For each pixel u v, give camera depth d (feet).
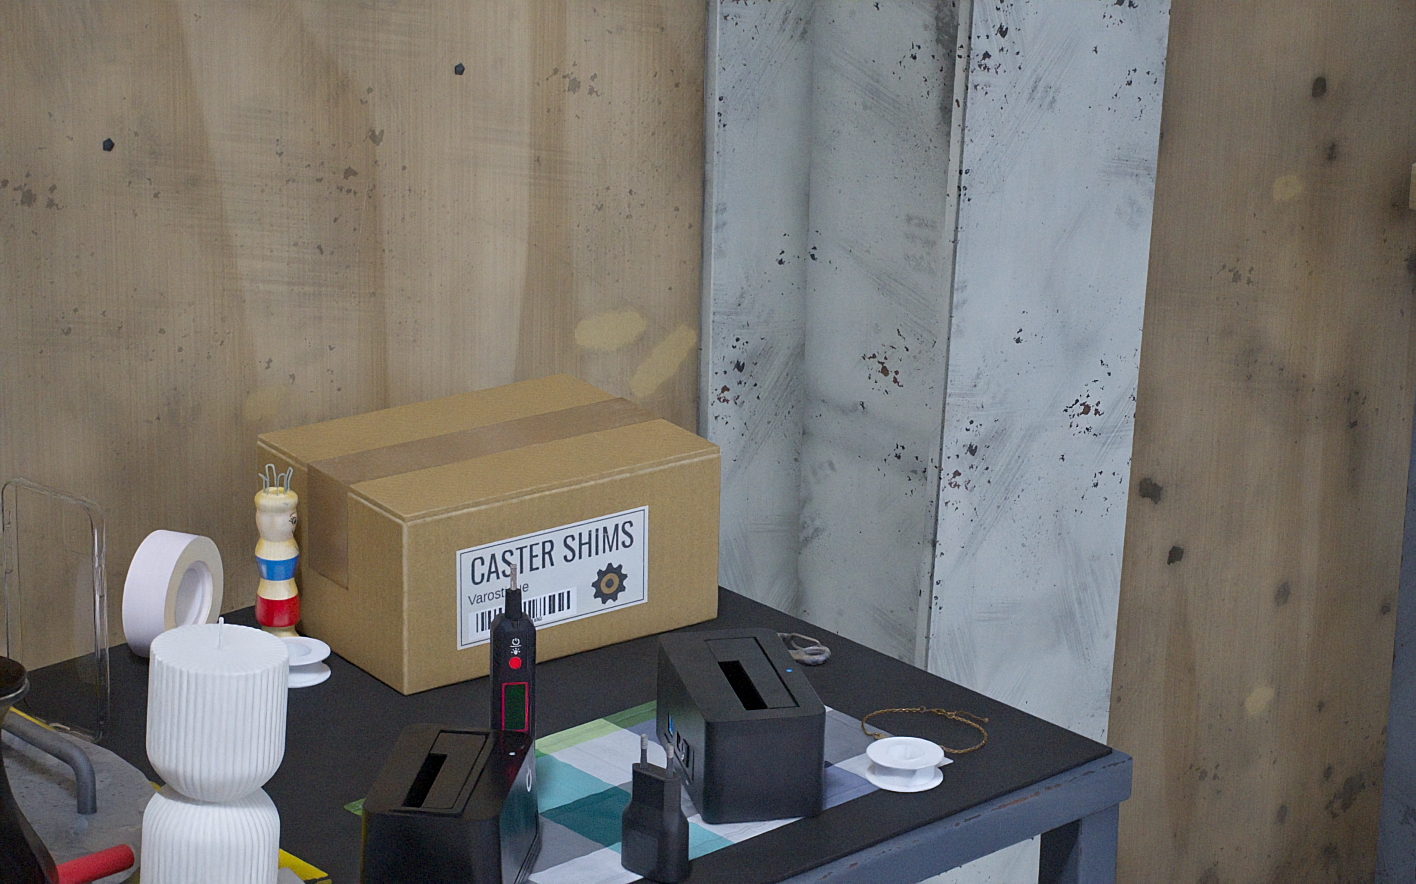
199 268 8.968
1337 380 11.895
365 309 9.320
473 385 9.605
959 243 9.357
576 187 9.663
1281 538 11.911
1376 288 11.907
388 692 8.578
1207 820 12.025
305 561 8.786
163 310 8.931
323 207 9.160
